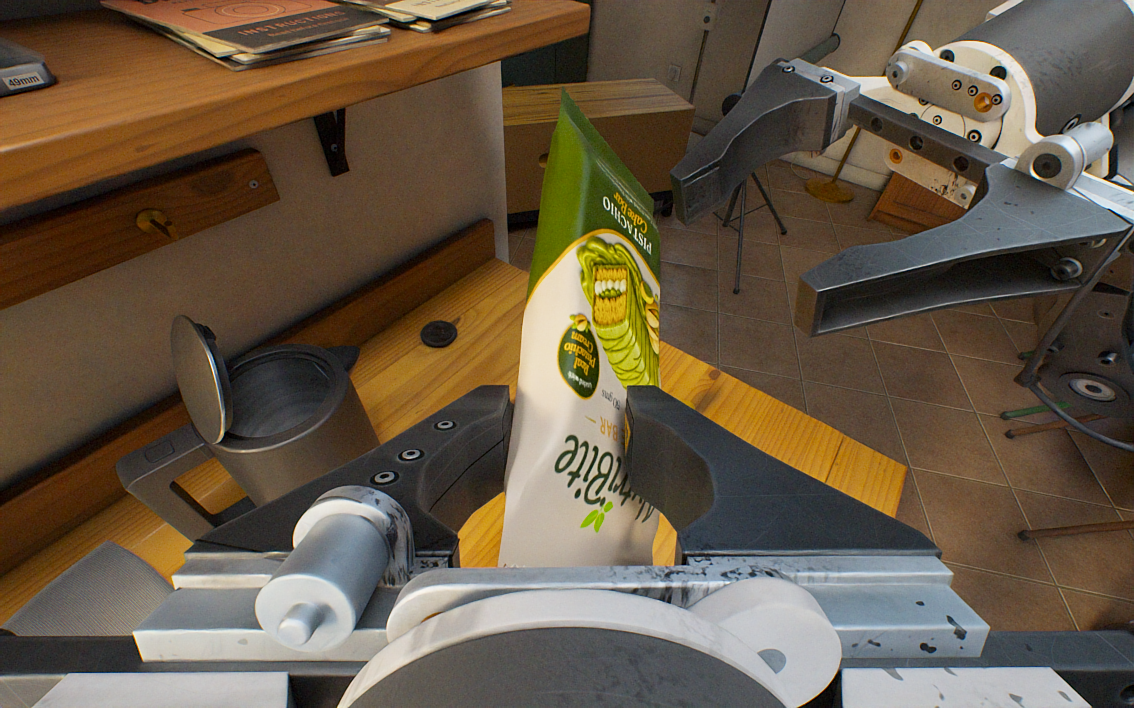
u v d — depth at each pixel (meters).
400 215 0.651
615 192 0.199
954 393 1.777
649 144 2.147
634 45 3.207
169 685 0.063
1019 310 2.153
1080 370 0.306
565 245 0.166
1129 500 1.513
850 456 0.601
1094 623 1.251
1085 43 0.166
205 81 0.265
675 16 2.967
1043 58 0.166
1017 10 0.178
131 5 0.311
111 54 0.283
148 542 0.475
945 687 0.063
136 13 0.302
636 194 0.240
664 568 0.057
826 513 0.087
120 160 0.234
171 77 0.265
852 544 0.079
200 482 0.520
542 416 0.138
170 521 0.370
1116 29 0.167
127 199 0.392
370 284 0.654
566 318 0.153
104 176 0.232
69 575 0.449
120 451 0.478
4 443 0.418
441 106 0.623
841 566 0.075
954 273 0.168
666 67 3.169
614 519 0.155
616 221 0.194
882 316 0.167
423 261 0.698
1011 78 0.167
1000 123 0.179
